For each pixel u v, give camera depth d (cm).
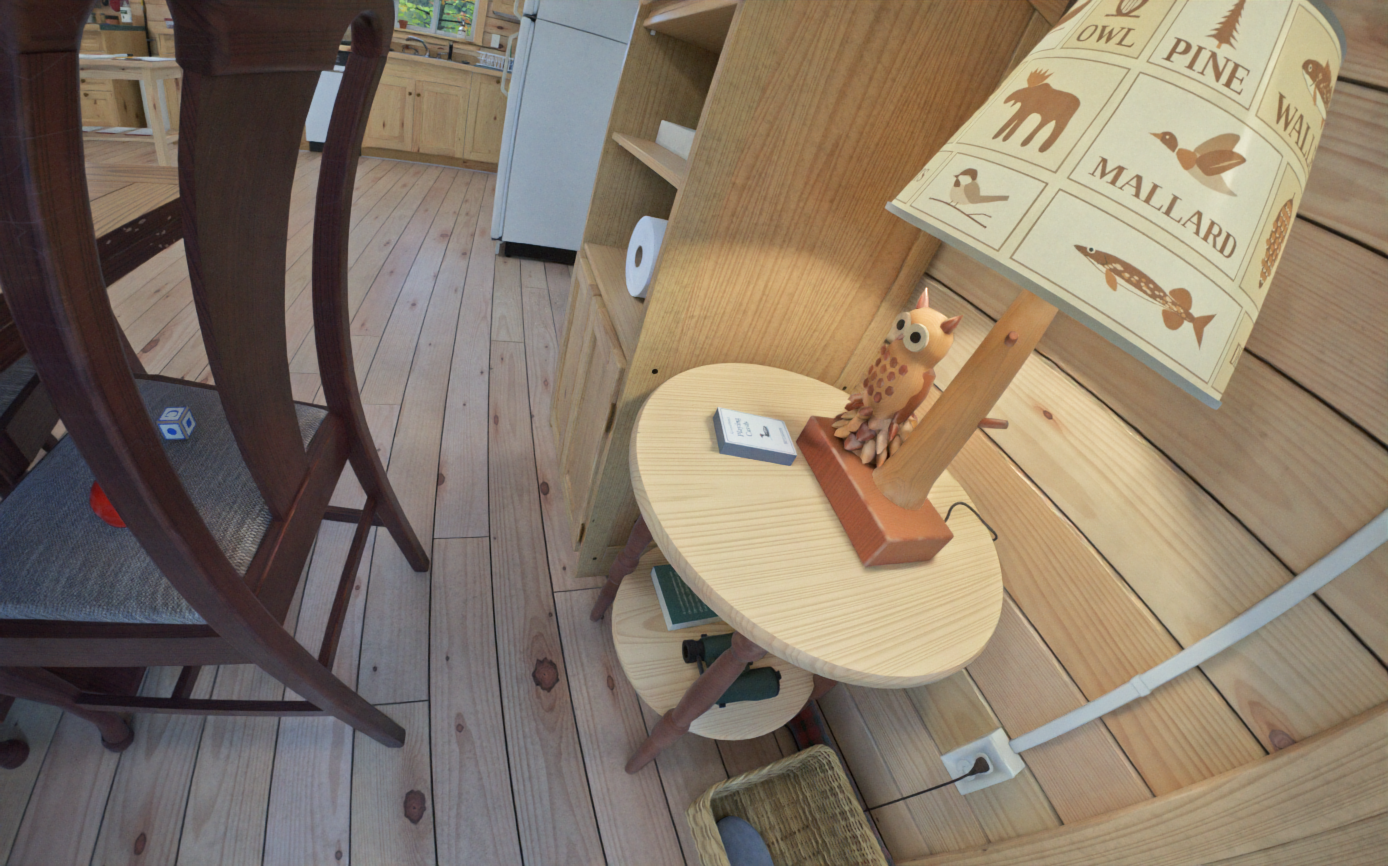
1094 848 39.5
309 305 148.1
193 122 18.1
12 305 11.5
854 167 55.6
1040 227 22.0
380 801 56.4
